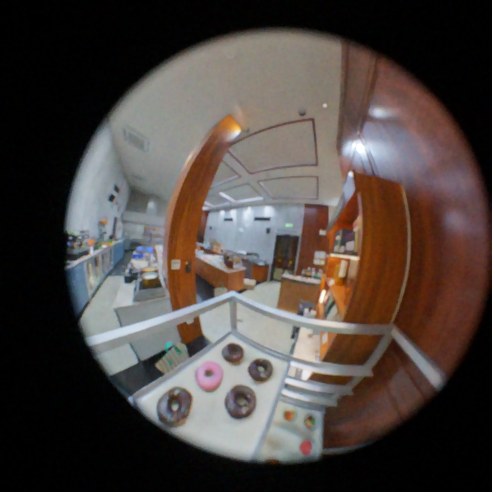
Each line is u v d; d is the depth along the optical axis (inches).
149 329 2.41
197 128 34.27
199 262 131.04
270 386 4.81
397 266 8.17
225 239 251.80
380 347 5.31
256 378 5.24
